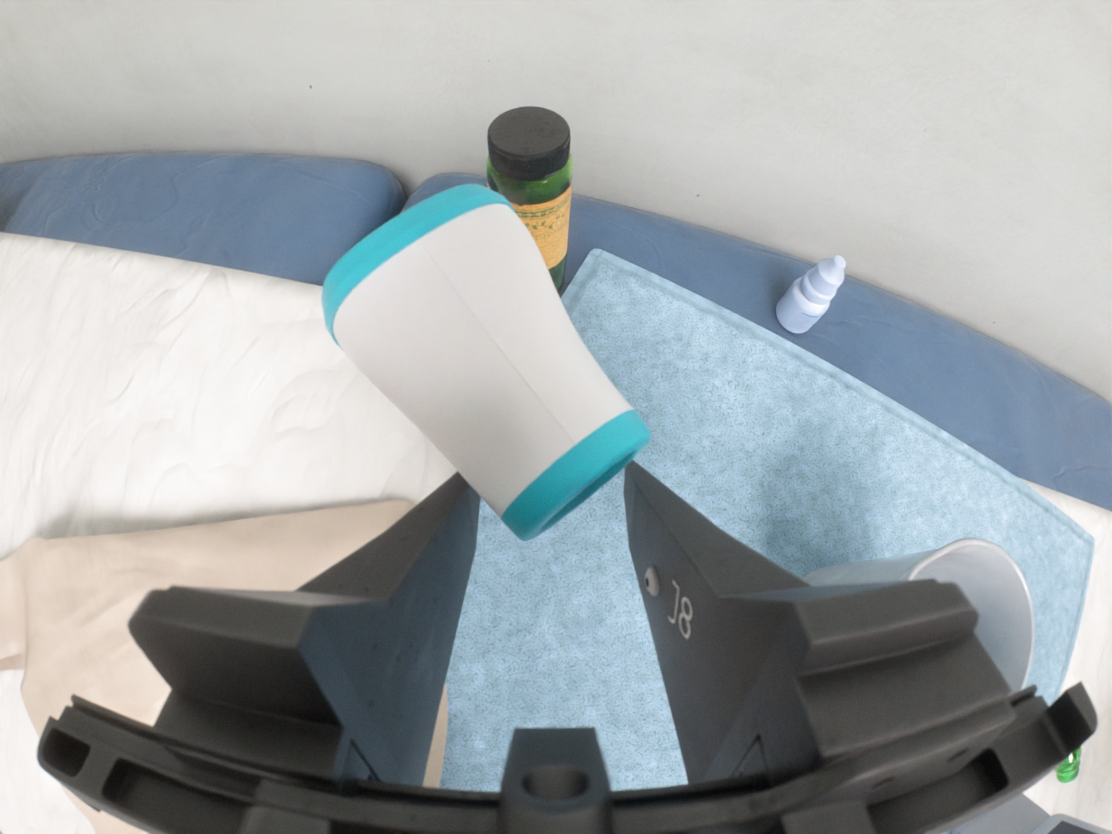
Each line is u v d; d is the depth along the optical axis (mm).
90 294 253
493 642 201
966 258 254
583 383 94
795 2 159
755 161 256
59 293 254
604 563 213
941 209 230
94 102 279
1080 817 150
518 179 170
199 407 231
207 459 222
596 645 202
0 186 302
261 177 282
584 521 218
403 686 74
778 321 255
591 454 88
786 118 221
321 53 241
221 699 52
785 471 227
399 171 342
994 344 262
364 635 62
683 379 240
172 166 290
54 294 254
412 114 285
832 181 248
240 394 234
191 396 232
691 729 80
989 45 131
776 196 275
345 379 238
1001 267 245
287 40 231
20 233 276
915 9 135
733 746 63
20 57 208
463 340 89
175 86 268
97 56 228
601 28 203
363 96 274
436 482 224
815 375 244
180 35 221
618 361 242
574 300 252
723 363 244
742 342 248
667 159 276
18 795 140
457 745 186
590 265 259
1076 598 203
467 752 185
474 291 90
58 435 221
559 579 210
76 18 186
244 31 222
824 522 220
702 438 231
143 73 252
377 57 242
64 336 243
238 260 260
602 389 97
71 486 212
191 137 328
